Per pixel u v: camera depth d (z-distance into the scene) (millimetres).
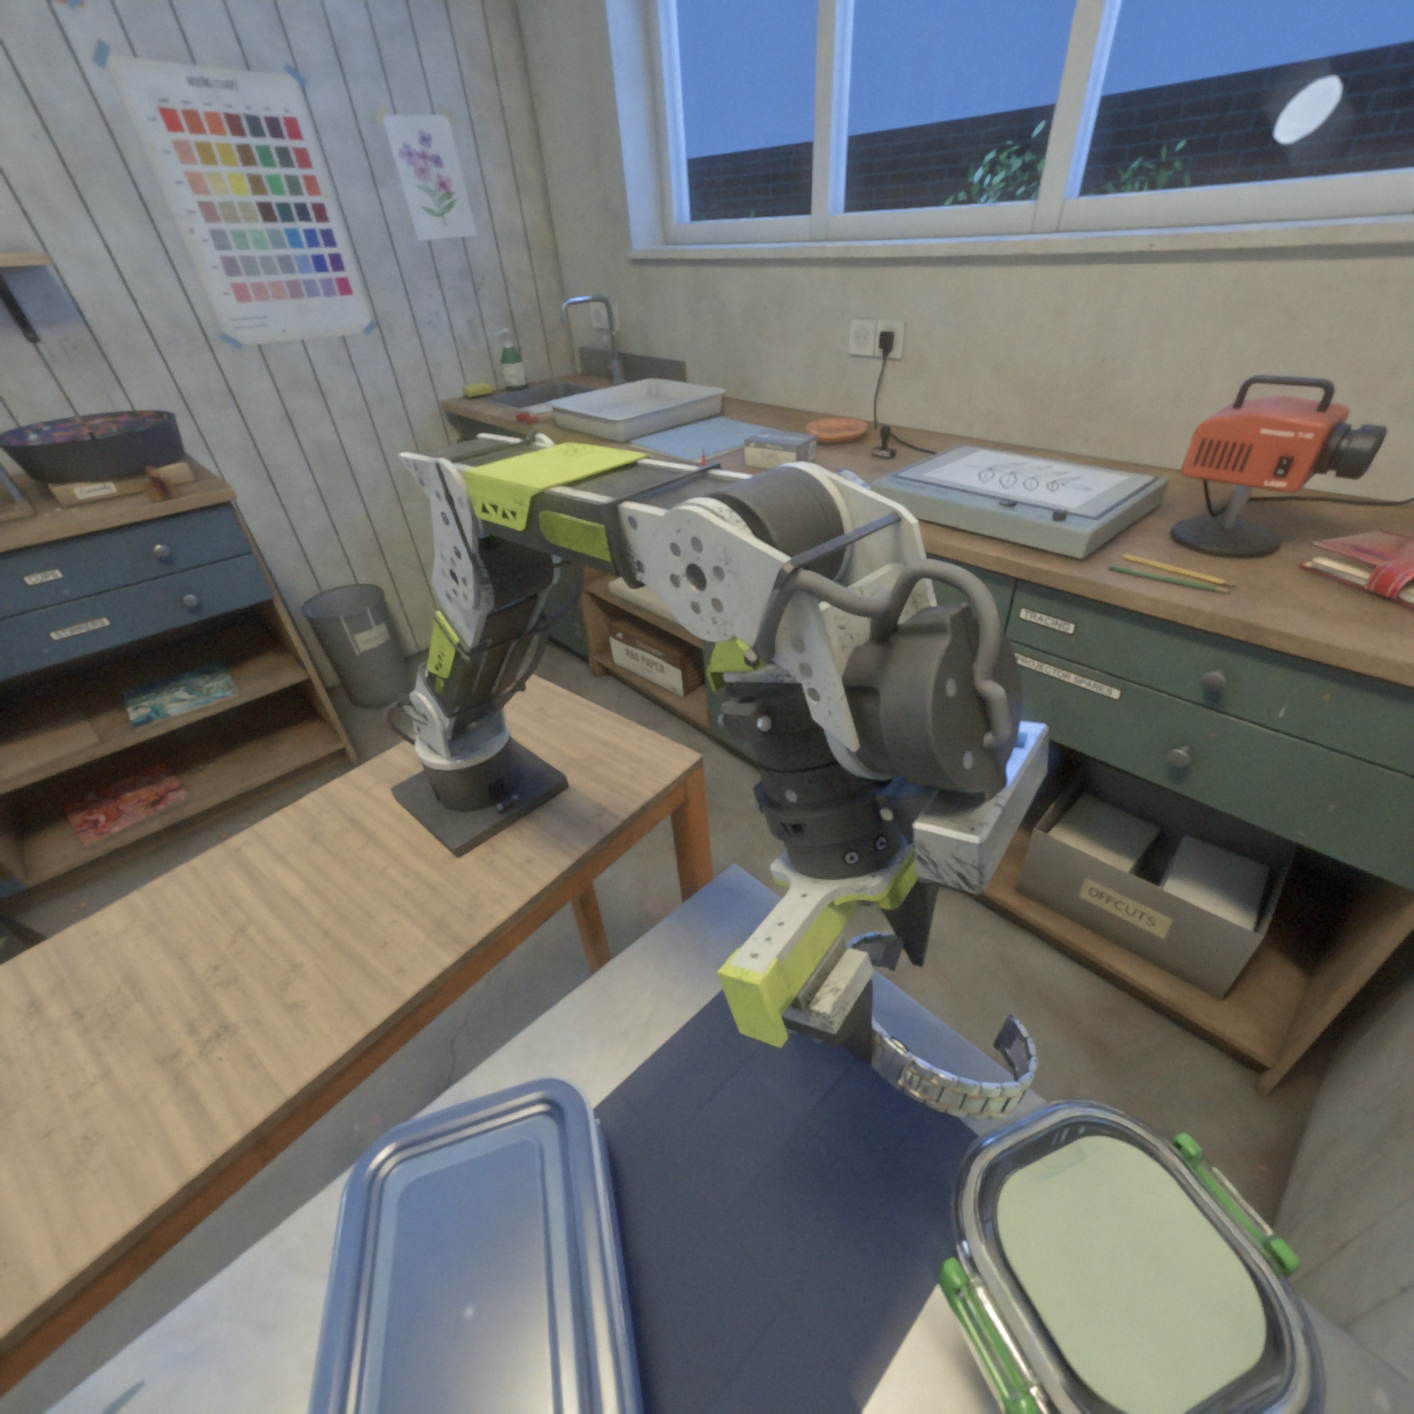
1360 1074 1123
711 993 525
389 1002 568
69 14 1629
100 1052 550
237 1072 529
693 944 561
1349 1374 350
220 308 1980
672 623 2097
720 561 252
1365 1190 877
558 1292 335
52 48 1630
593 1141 385
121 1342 1098
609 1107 462
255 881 684
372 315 2232
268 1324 384
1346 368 1207
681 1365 360
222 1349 378
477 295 2421
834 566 284
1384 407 1196
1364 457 956
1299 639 899
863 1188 417
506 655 566
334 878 681
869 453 1654
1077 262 1413
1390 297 1139
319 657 2533
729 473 315
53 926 1760
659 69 2078
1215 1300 295
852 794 295
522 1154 380
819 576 222
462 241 2326
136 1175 477
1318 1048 1357
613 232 2308
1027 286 1494
